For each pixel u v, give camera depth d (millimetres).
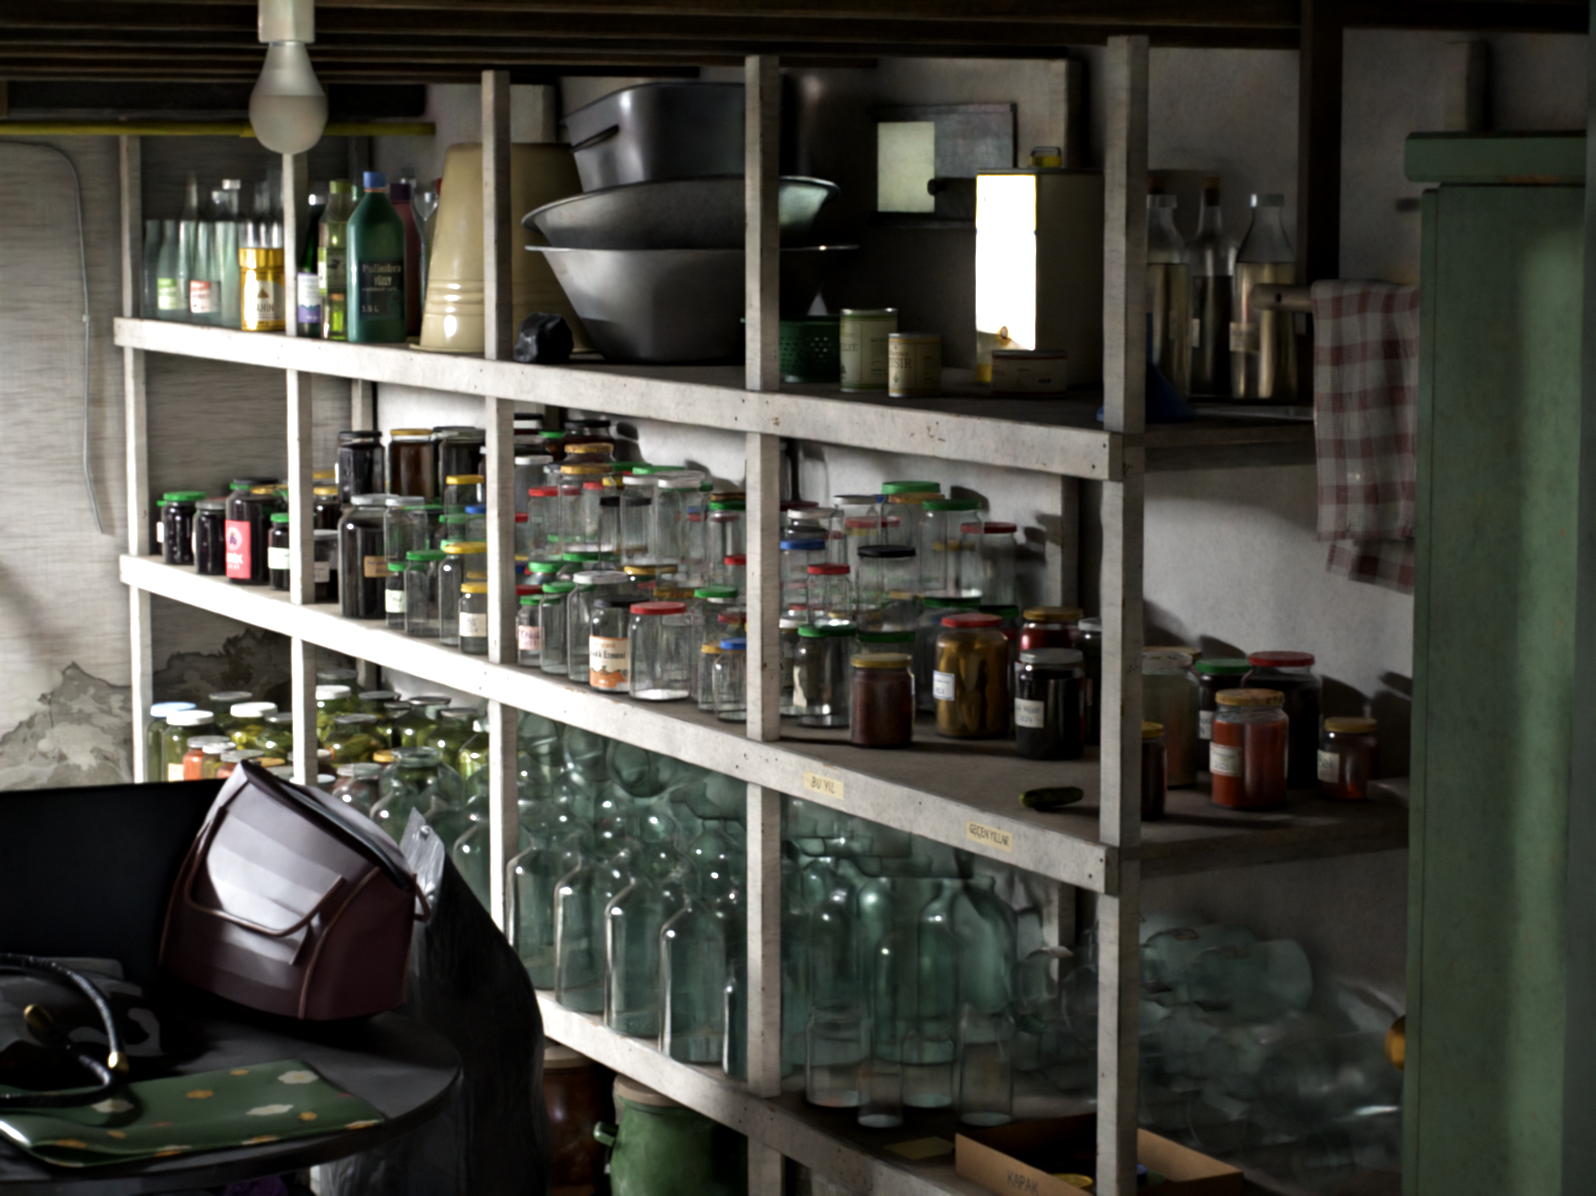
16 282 7021
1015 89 5168
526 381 5403
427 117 7056
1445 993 1843
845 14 3547
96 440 7134
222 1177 3767
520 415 6477
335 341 6122
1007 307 4835
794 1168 5961
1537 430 1754
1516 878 1788
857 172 5582
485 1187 4840
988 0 3624
